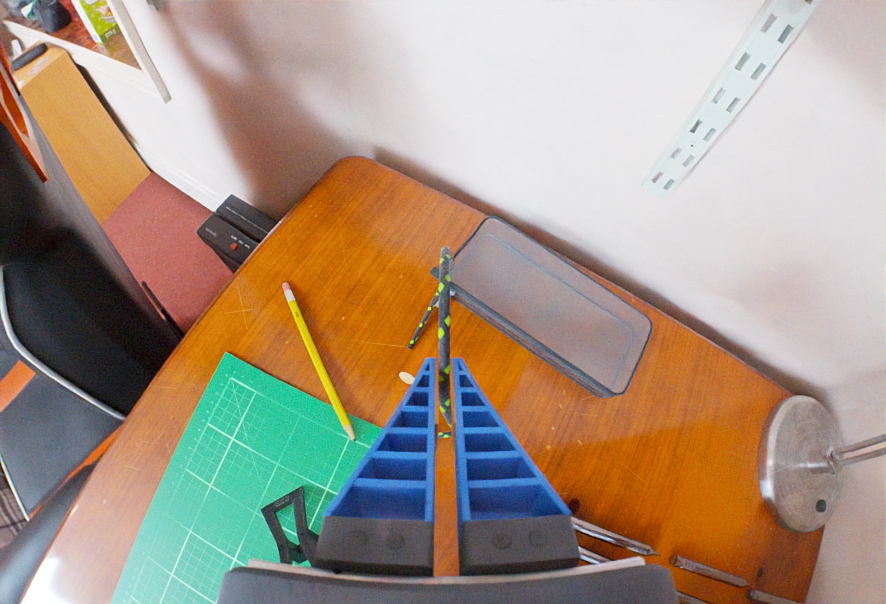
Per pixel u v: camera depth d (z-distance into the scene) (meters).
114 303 0.315
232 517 0.269
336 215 0.417
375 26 0.338
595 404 0.337
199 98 0.658
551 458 0.314
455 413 0.123
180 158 1.062
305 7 0.353
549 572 0.074
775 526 0.274
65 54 0.787
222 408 0.312
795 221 0.248
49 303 0.248
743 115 0.218
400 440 0.115
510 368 0.350
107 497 0.260
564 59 0.273
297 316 0.353
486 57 0.310
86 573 0.220
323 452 0.303
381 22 0.330
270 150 0.683
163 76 0.659
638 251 0.399
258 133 0.652
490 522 0.081
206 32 0.468
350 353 0.348
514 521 0.081
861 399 0.321
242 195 1.000
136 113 0.958
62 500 0.295
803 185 0.222
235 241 0.867
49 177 0.242
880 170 0.167
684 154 0.262
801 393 0.394
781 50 0.158
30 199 0.172
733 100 0.213
